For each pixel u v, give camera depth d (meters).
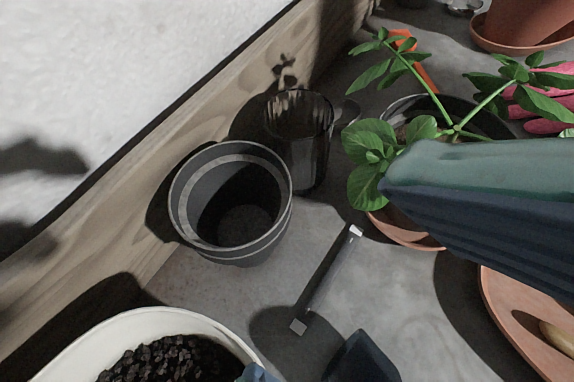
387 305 0.251
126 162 0.214
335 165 0.346
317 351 0.234
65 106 0.189
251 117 0.321
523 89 0.223
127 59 0.215
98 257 0.211
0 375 0.196
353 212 0.308
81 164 0.216
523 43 0.438
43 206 0.202
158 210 0.250
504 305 0.244
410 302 0.251
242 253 0.202
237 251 0.197
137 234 0.239
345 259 0.274
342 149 0.360
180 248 0.298
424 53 0.243
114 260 0.226
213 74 0.301
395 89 0.418
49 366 0.168
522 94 0.228
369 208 0.185
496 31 0.442
